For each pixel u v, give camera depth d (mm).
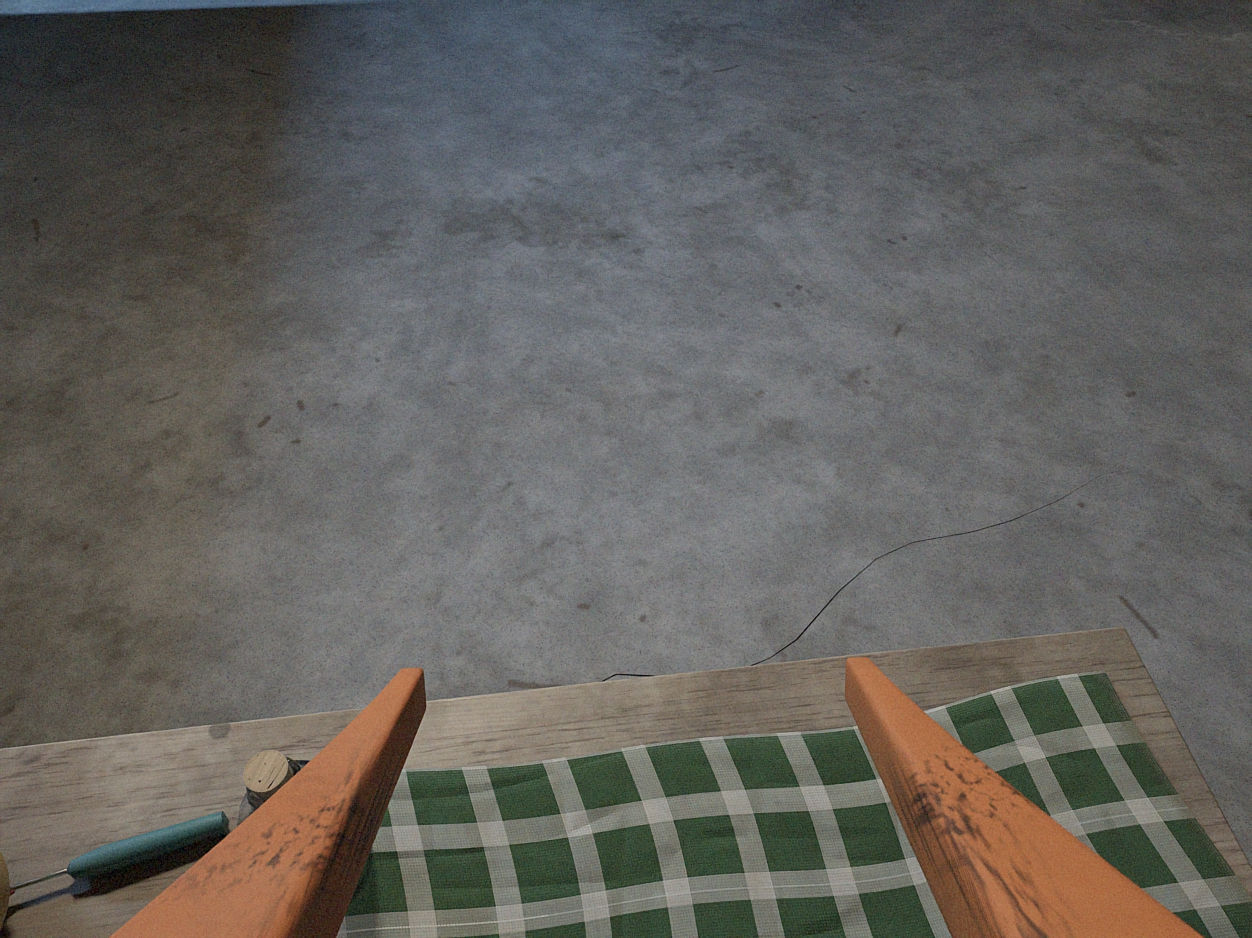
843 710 474
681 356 1729
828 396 1670
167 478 1530
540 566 1433
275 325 1765
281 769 344
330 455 1566
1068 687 482
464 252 1912
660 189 2062
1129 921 98
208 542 1452
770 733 464
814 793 445
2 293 1809
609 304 1818
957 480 1552
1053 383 1699
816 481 1547
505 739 461
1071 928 97
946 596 1410
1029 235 1975
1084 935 96
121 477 1530
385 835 430
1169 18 2599
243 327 1760
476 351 1729
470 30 2505
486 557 1442
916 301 1837
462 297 1824
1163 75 2403
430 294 1828
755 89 2336
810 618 1382
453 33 2493
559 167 2109
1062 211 2030
